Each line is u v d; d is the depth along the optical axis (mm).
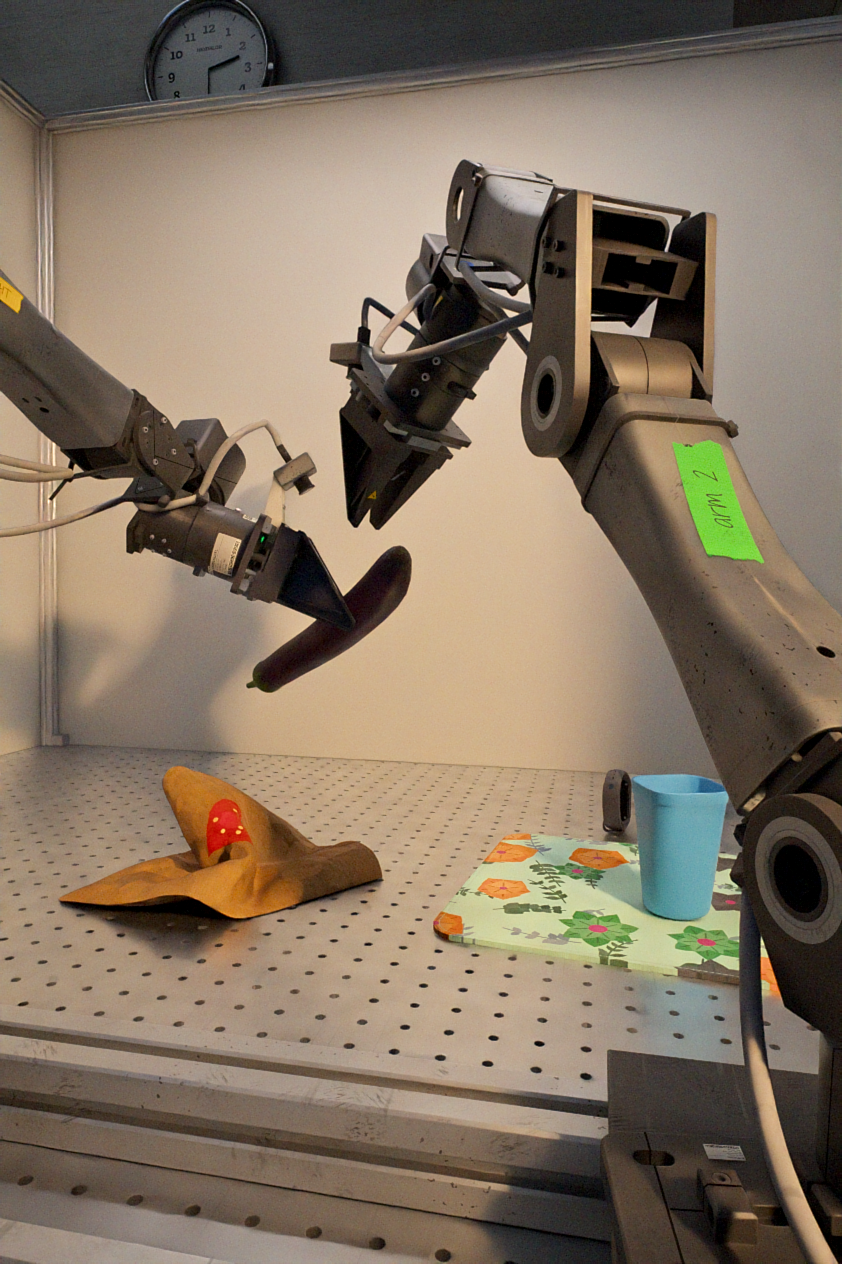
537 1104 332
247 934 582
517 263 468
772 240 1067
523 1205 311
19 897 648
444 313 615
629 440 359
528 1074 346
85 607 1298
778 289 1068
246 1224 317
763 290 1072
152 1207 321
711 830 594
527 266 455
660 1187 258
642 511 345
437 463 697
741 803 285
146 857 751
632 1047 440
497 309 528
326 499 1208
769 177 1065
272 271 1210
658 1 1808
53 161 1276
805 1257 208
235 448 764
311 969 529
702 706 306
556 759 1154
